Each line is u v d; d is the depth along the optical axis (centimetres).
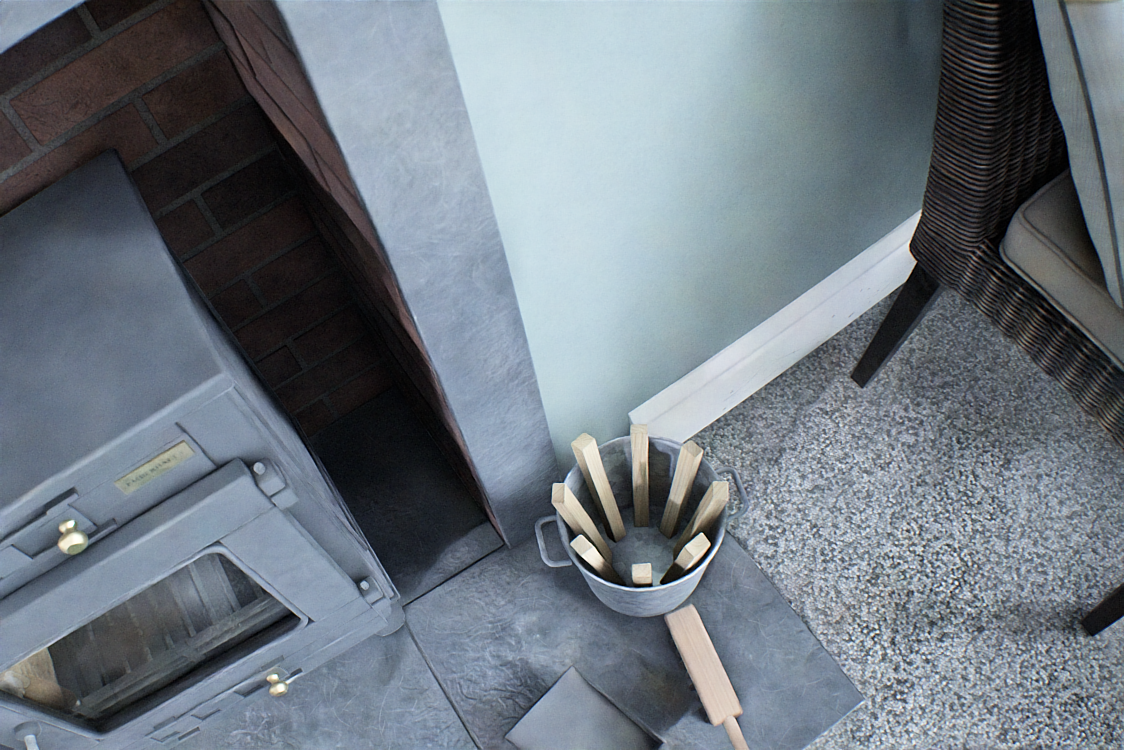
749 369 114.5
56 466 61.3
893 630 97.0
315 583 87.4
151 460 66.6
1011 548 97.2
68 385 65.5
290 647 95.4
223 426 68.1
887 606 98.9
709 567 108.6
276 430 87.4
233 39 76.0
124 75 82.0
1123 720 80.0
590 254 81.8
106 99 82.9
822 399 117.3
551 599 112.3
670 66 69.0
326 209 87.7
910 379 114.7
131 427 61.5
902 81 87.9
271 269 109.3
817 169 91.5
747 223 91.9
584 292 85.7
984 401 109.3
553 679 106.2
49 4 41.9
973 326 116.0
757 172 86.0
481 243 71.4
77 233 75.8
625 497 113.1
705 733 97.0
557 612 111.1
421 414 126.2
